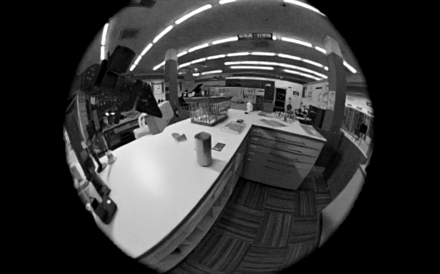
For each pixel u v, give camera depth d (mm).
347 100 1742
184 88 11495
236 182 1129
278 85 4592
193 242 394
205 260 231
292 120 1080
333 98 1121
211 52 4338
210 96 1168
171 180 291
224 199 895
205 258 257
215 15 1316
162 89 8682
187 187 274
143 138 568
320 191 679
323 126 1694
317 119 2276
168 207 191
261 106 3698
